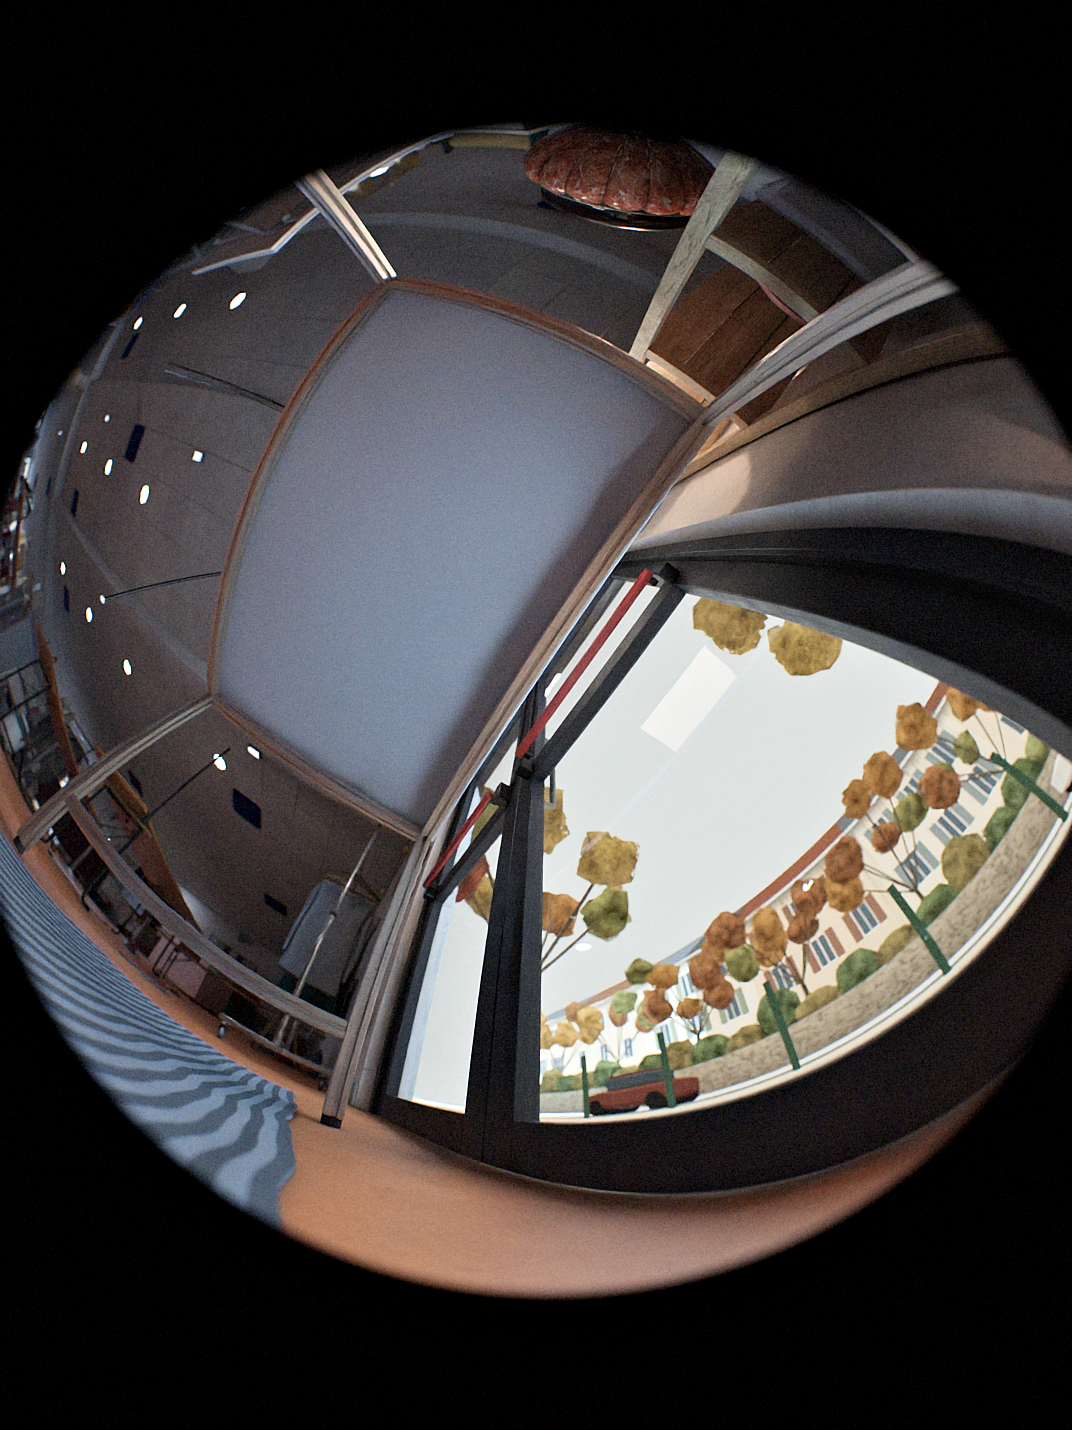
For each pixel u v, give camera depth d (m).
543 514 0.570
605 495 0.554
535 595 0.634
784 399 0.478
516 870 0.720
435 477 0.533
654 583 0.823
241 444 1.798
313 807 3.587
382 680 0.702
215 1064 0.143
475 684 0.709
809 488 0.302
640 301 1.441
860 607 0.252
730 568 0.559
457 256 1.117
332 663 0.683
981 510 0.083
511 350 0.418
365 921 1.826
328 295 1.124
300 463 0.487
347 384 0.419
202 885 5.114
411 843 3.320
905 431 0.145
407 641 0.668
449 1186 0.087
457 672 0.697
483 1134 0.225
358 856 3.927
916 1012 0.060
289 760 0.763
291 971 1.204
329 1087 0.236
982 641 0.111
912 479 0.143
